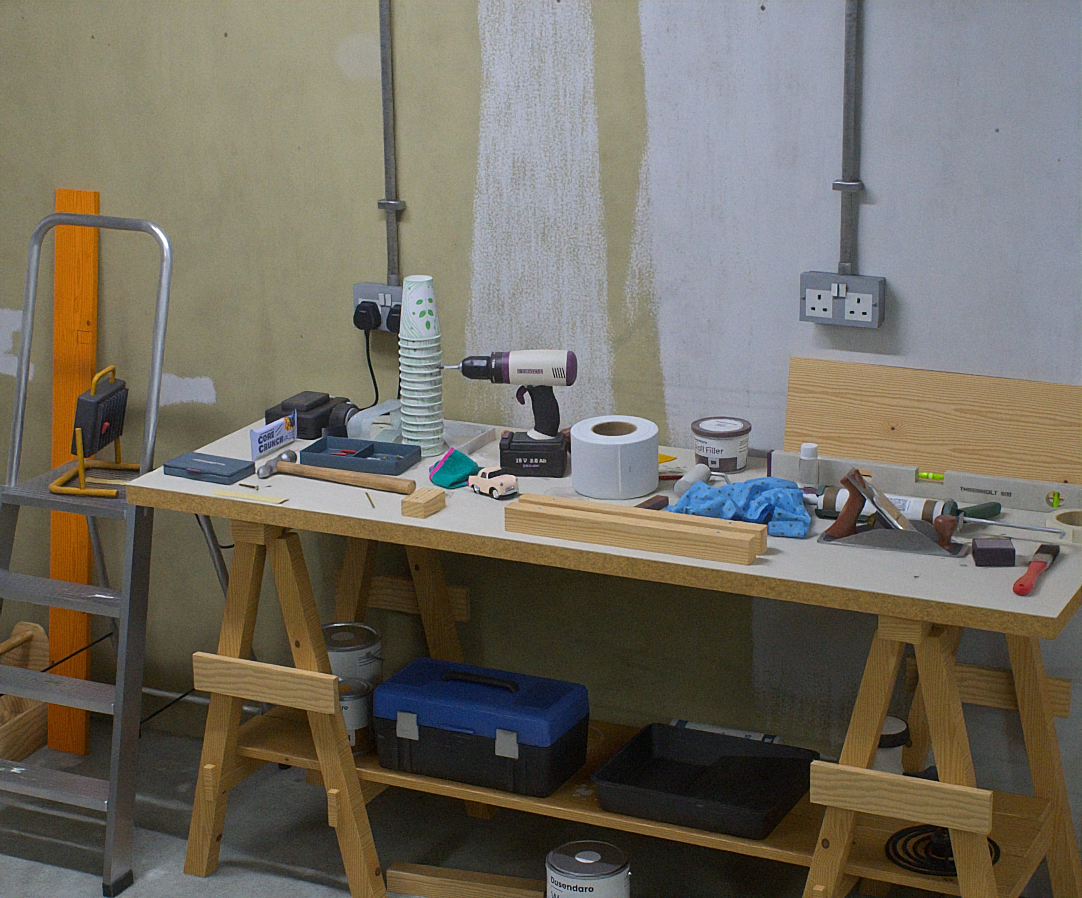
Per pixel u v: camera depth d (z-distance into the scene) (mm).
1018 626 3683
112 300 5036
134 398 5079
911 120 4181
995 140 4126
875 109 4204
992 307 4208
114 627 5078
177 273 4945
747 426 4377
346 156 4695
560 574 4738
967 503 4188
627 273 4498
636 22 4355
